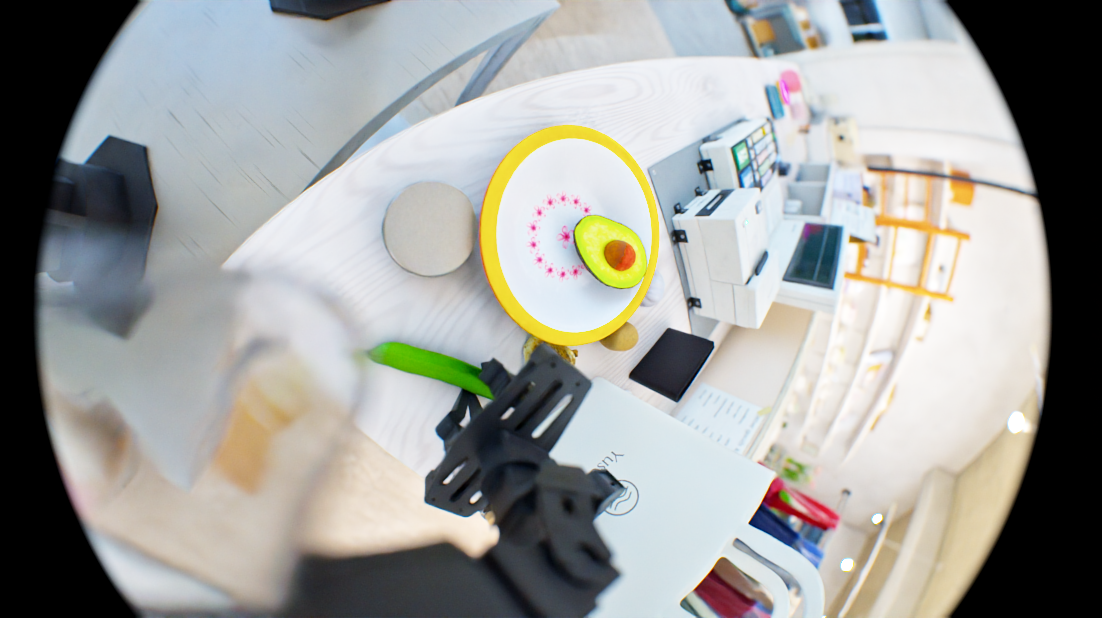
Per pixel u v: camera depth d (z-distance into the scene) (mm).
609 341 330
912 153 590
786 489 537
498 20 263
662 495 209
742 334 575
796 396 3013
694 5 1571
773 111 586
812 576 87
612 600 145
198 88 102
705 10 1667
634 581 153
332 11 155
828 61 728
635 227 316
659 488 216
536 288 285
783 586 129
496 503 131
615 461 260
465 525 1455
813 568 91
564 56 1143
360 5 170
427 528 1319
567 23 1091
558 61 1136
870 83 593
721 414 459
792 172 778
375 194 203
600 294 321
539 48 1068
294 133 194
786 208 693
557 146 234
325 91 196
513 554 73
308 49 166
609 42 1247
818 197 657
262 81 150
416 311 244
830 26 1269
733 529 153
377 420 241
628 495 223
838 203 557
